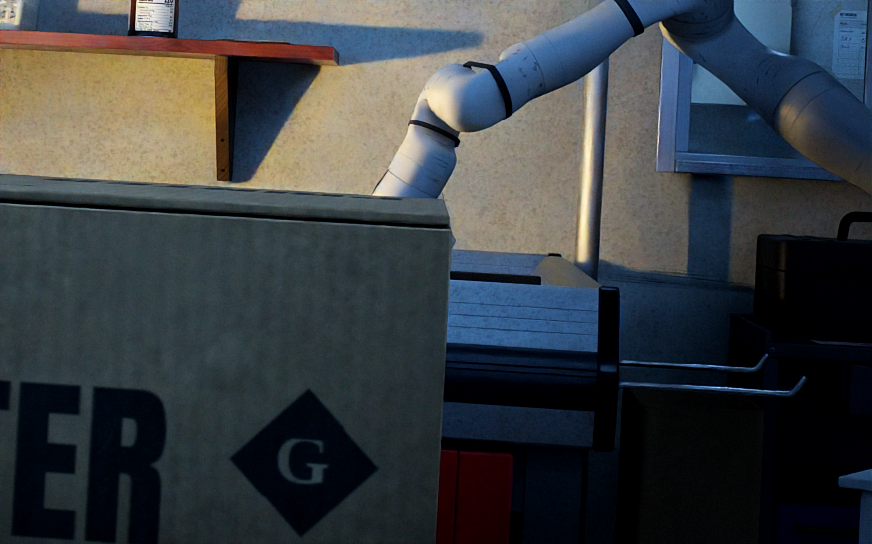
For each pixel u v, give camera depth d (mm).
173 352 777
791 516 3782
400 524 768
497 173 4126
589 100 3931
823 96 2848
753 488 2973
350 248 772
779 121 2880
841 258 3750
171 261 778
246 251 776
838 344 3654
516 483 2825
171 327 777
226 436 774
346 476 770
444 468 2786
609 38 2963
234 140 4175
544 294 2809
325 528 770
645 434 2989
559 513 2816
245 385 774
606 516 4089
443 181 2973
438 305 769
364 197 960
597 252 3927
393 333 770
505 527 2777
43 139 4209
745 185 4083
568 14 4123
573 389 2761
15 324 783
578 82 4117
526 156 4122
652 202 4098
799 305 3755
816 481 4055
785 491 3783
